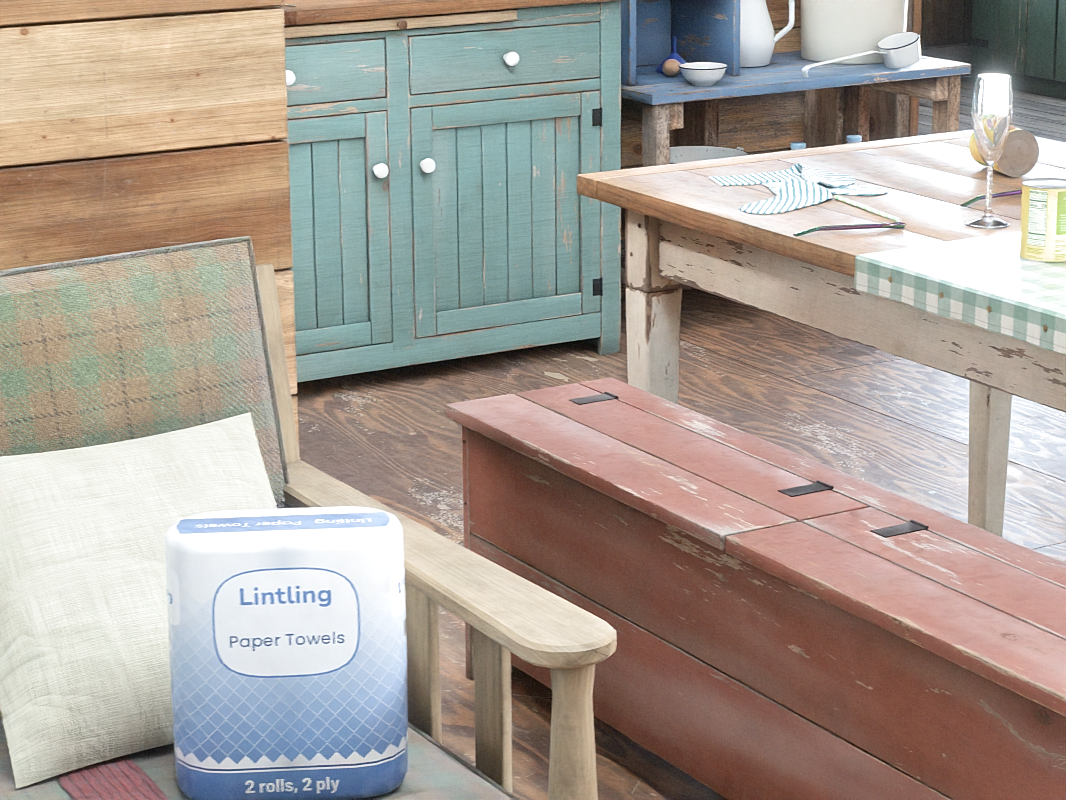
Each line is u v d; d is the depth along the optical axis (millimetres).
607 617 3596
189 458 2825
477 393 5667
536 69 5721
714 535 3278
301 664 2508
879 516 3330
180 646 2514
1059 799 2790
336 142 5517
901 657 3005
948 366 3431
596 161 5857
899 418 5439
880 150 4286
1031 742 2818
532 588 2656
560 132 5798
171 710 2661
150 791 2578
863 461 5134
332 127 5497
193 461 2824
